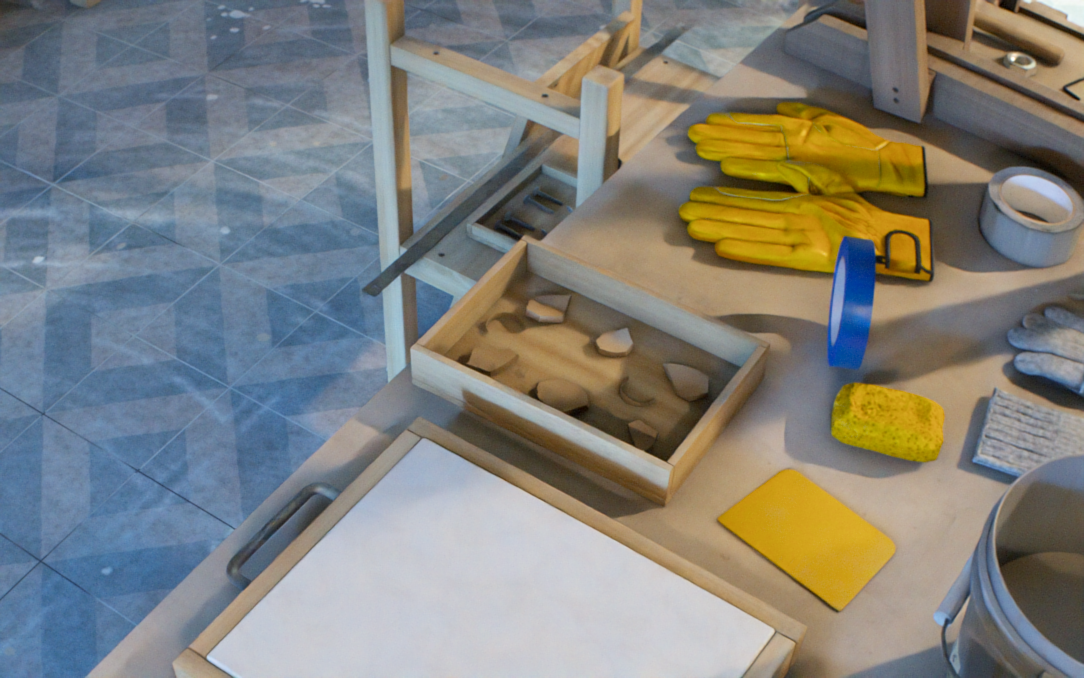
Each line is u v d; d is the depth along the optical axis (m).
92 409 2.496
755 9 3.148
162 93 3.001
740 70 1.624
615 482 1.285
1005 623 0.981
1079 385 1.322
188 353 2.562
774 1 3.169
